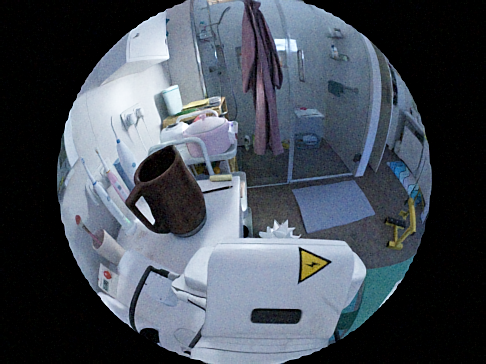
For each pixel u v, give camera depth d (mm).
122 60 213
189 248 309
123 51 187
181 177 262
